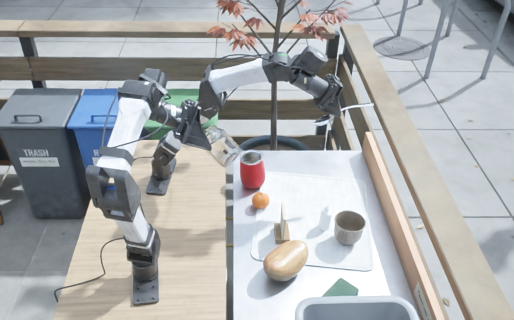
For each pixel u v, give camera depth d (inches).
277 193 66.10
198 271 54.89
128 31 99.69
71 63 105.36
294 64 55.22
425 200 60.26
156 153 63.88
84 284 53.21
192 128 48.05
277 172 69.67
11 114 95.04
